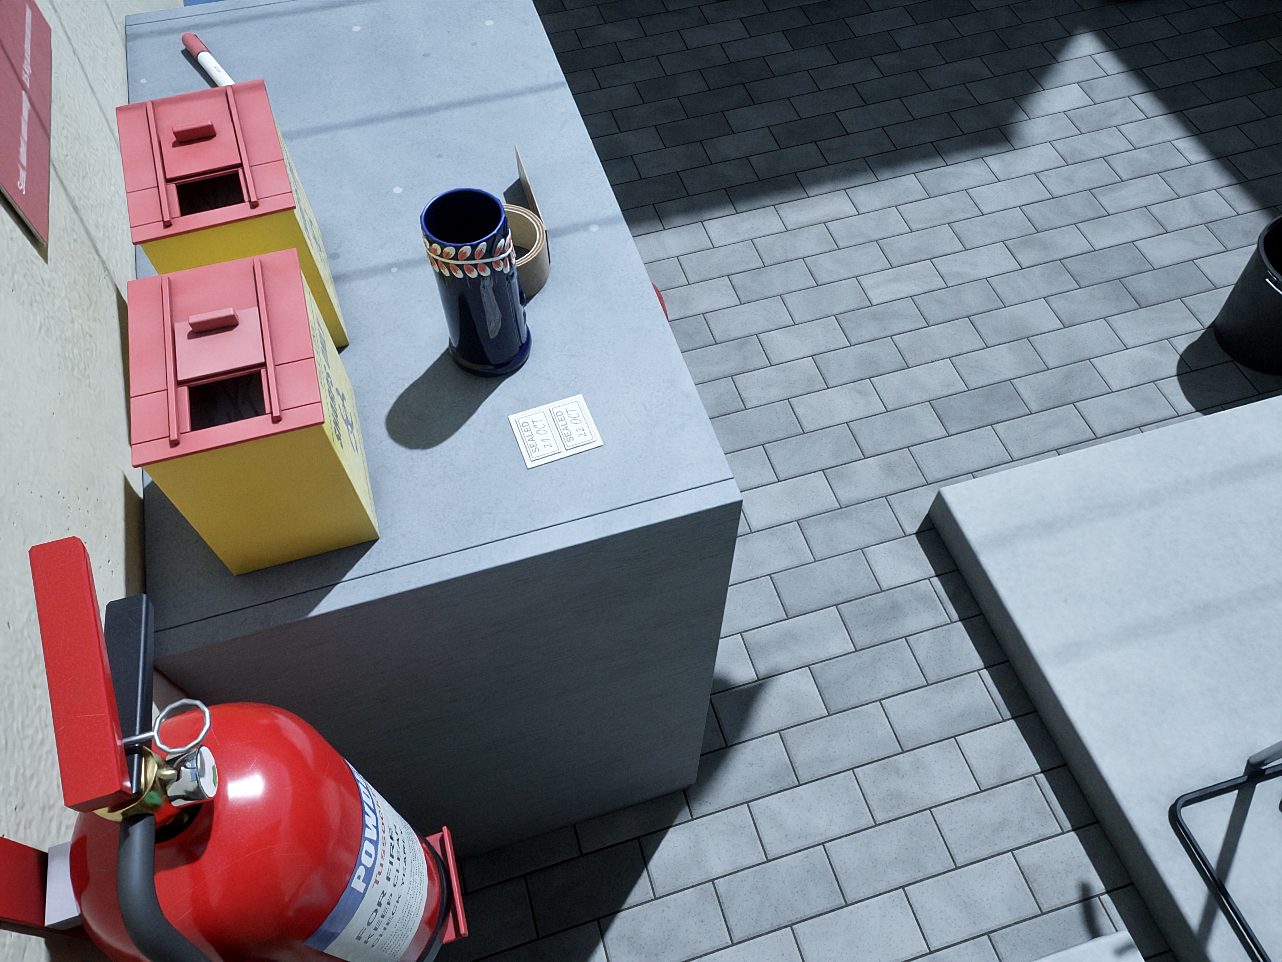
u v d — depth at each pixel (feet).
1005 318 7.350
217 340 2.227
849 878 5.181
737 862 5.226
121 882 1.402
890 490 6.516
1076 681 5.431
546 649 3.127
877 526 6.362
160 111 2.700
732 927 5.053
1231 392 6.943
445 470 2.722
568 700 3.595
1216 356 7.125
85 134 3.086
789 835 5.301
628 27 9.449
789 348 7.208
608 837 5.302
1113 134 8.494
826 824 5.331
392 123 3.561
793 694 5.734
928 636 5.935
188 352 2.208
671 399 2.855
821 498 6.483
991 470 6.597
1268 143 8.395
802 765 5.507
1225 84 8.841
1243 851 4.945
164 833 1.546
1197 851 4.893
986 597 5.884
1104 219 7.922
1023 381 7.016
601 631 3.140
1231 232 7.820
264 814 1.629
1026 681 5.675
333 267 3.162
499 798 4.405
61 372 2.408
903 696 5.727
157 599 2.510
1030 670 5.595
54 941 1.759
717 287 7.555
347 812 1.791
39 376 2.282
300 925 1.713
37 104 2.685
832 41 9.304
